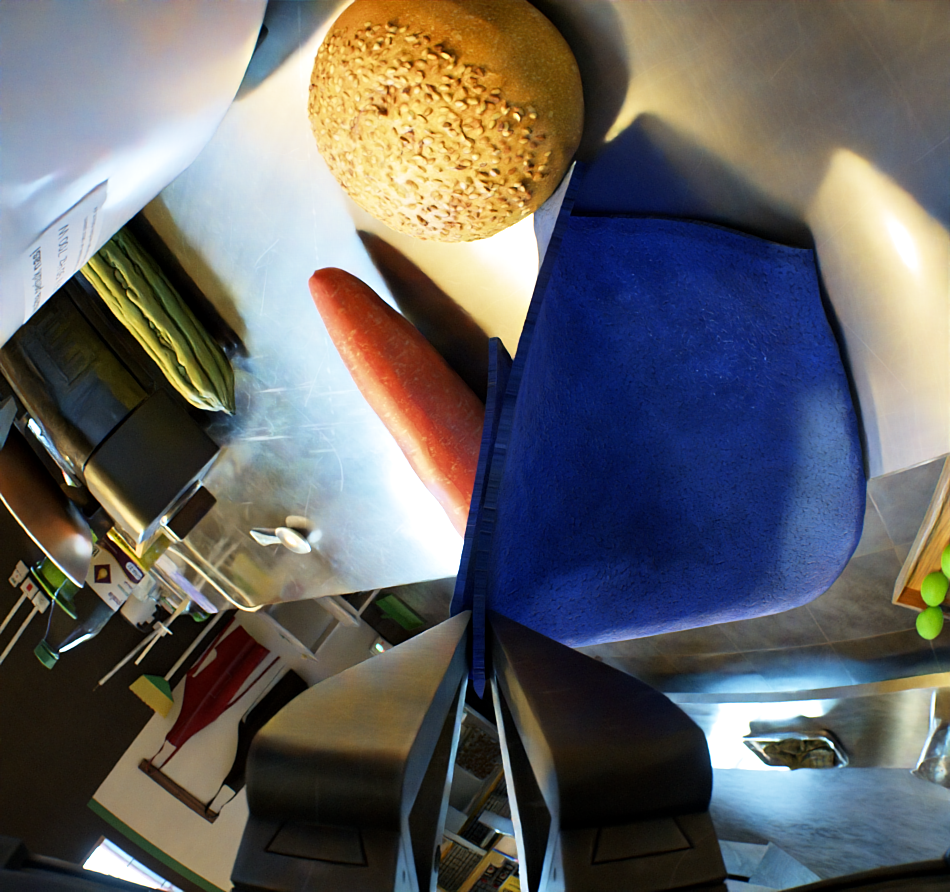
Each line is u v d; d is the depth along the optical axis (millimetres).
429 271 199
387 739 71
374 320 203
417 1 102
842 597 1316
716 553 166
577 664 98
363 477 341
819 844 2798
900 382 125
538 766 75
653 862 55
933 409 122
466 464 212
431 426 209
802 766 1563
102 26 73
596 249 154
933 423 125
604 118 128
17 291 109
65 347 342
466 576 145
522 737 89
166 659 2898
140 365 371
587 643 160
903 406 129
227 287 280
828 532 157
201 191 235
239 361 329
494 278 186
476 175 123
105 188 113
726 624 1692
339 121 125
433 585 2754
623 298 158
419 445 212
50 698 2466
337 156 133
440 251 190
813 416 141
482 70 106
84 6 68
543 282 123
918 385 122
